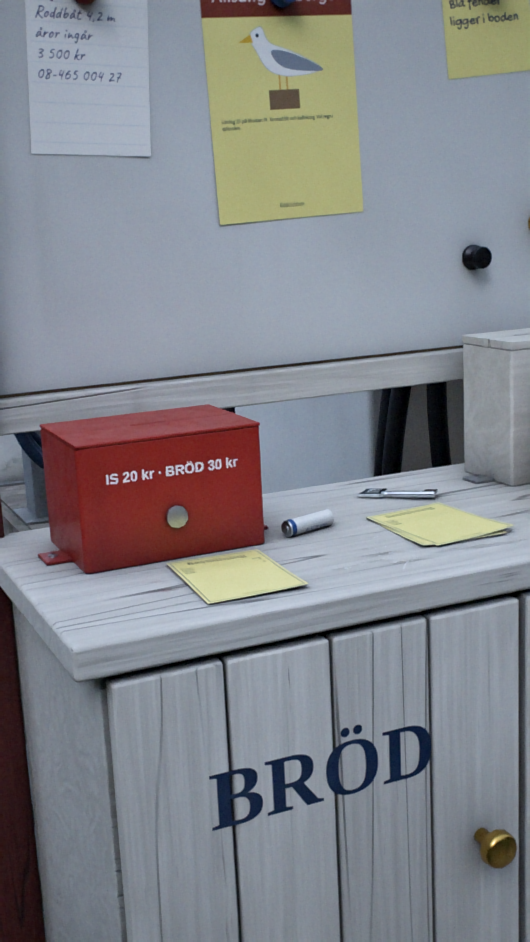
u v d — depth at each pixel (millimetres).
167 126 1034
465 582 864
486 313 1206
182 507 914
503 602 883
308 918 862
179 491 914
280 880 846
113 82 1007
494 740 903
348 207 1119
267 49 1057
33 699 997
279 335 1115
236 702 803
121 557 905
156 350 1068
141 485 901
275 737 821
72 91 994
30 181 994
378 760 861
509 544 922
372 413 2042
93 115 1005
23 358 1020
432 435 1894
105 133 1012
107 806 803
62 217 1011
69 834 935
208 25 1031
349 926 879
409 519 998
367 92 1106
